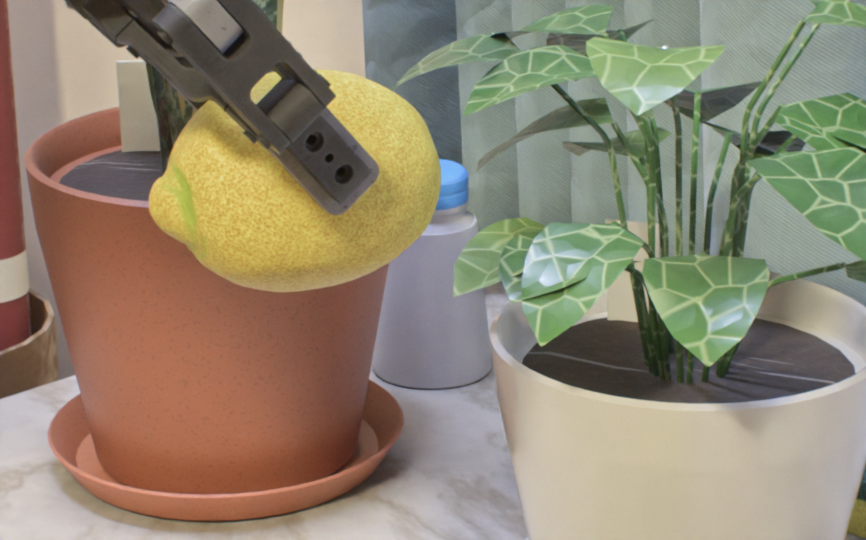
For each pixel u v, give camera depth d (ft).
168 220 2.665
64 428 3.938
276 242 2.626
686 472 3.061
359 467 3.750
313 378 3.691
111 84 5.682
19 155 6.040
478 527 3.690
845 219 2.823
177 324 3.589
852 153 2.914
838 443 3.117
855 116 3.062
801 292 3.424
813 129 3.012
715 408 3.025
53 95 5.868
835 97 3.088
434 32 4.550
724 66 3.910
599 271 2.966
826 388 3.073
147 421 3.694
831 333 3.388
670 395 3.198
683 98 3.427
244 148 2.619
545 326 2.958
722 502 3.085
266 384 3.653
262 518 3.727
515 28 4.282
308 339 3.650
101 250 3.573
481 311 4.197
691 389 3.213
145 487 3.766
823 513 3.167
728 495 3.080
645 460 3.065
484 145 4.472
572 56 3.132
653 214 3.188
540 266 2.999
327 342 3.678
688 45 4.118
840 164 2.896
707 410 3.024
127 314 3.607
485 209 4.517
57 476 3.876
